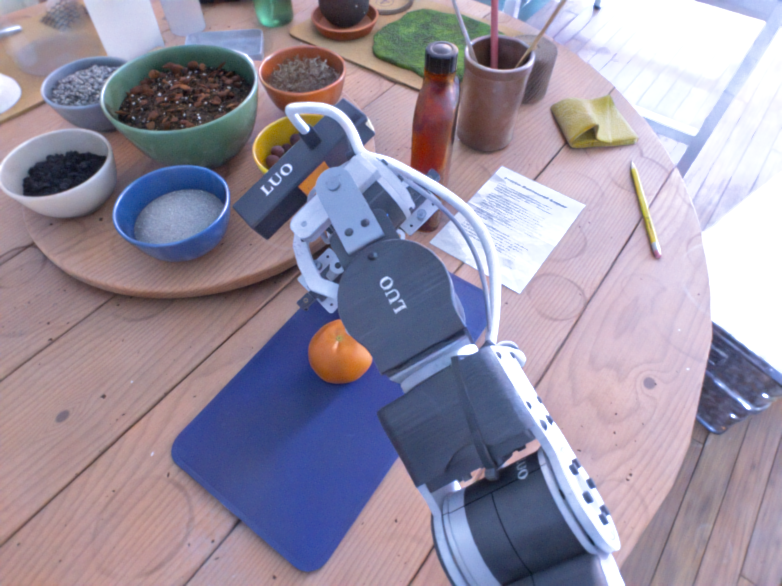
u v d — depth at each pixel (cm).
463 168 68.1
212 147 55.5
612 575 23.1
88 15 90.9
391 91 78.6
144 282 52.2
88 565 39.9
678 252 59.5
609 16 275.9
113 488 43.4
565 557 23.5
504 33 88.2
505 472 26.3
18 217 62.1
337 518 41.7
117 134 66.5
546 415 27.7
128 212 51.9
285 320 53.6
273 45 86.4
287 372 49.6
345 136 37.3
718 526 124.0
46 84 63.0
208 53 62.3
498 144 69.2
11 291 55.5
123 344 51.7
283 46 86.3
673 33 265.5
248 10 93.7
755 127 218.5
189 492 43.2
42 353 51.0
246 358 50.9
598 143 70.5
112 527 41.6
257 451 44.9
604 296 55.7
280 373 49.5
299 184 37.3
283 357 50.5
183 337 52.2
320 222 30.1
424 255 27.2
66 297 55.1
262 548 40.7
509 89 62.0
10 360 50.5
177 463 44.3
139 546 40.7
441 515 26.8
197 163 57.2
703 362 50.9
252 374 49.4
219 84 59.3
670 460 45.1
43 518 41.9
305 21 90.2
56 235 55.9
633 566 118.7
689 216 63.1
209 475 43.7
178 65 60.0
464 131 69.2
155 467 44.4
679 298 55.6
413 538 41.2
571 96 78.2
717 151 208.7
